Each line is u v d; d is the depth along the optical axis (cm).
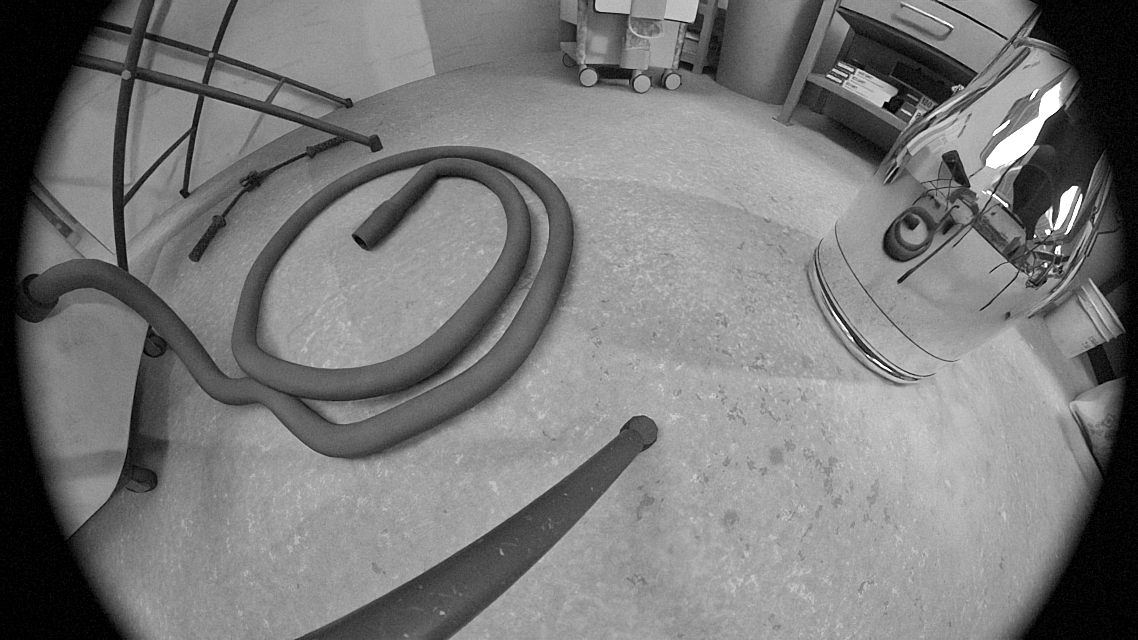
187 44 35.4
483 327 35.4
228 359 30.3
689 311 37.5
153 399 24.2
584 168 56.9
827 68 99.1
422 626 5.7
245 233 47.5
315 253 42.9
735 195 54.3
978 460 22.0
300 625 14.6
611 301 38.1
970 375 30.6
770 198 55.0
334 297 37.5
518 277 38.1
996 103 10.2
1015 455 20.4
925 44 39.5
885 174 25.0
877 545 19.5
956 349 21.1
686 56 120.4
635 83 87.6
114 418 13.4
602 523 23.8
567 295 38.5
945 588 13.8
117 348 16.9
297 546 19.3
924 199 19.4
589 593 20.1
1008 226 11.8
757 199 54.2
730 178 58.2
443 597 6.8
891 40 52.2
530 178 49.2
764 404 30.3
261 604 14.6
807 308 38.4
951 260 18.0
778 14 72.1
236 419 25.7
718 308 37.9
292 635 13.8
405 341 33.9
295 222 44.1
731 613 18.2
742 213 50.8
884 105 66.1
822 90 104.0
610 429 29.0
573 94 87.0
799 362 33.3
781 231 48.6
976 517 17.5
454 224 46.3
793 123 91.9
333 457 25.3
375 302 37.1
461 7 96.0
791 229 49.2
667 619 18.5
